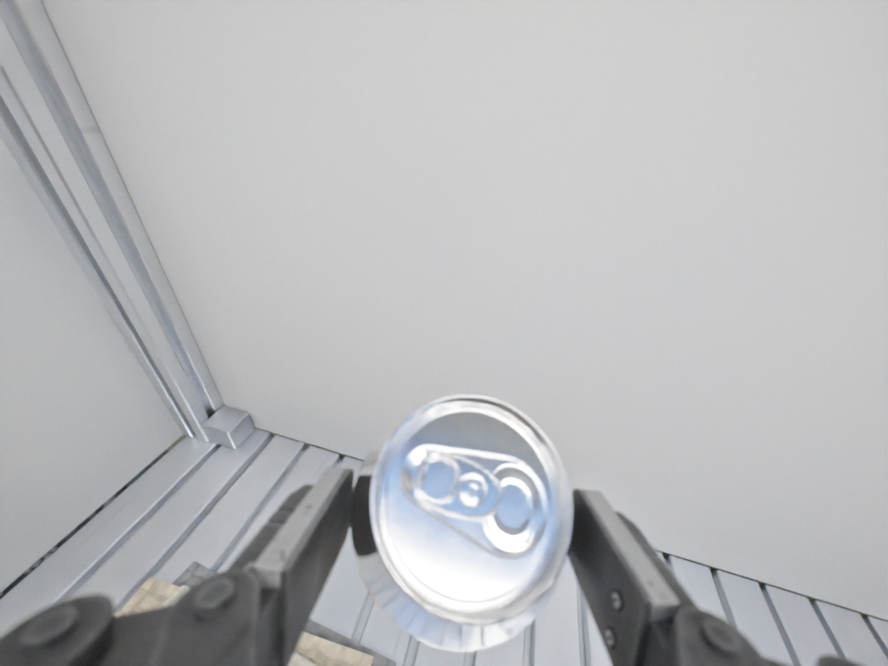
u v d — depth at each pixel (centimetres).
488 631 7.5
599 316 24.2
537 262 23.1
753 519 32.2
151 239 30.7
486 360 29.1
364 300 28.7
